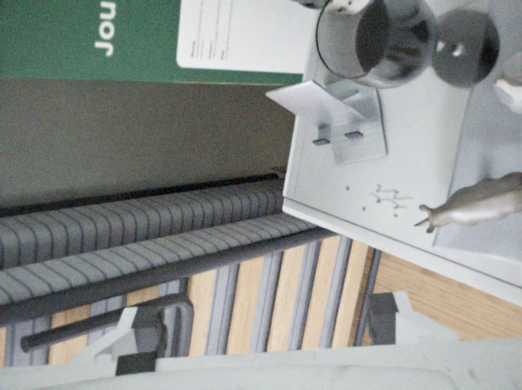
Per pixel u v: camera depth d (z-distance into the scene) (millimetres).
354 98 752
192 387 80
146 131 1192
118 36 729
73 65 694
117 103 1125
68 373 200
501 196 600
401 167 729
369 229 769
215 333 978
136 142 1182
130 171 1191
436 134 698
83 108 1076
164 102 1204
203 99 1277
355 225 778
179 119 1245
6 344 702
